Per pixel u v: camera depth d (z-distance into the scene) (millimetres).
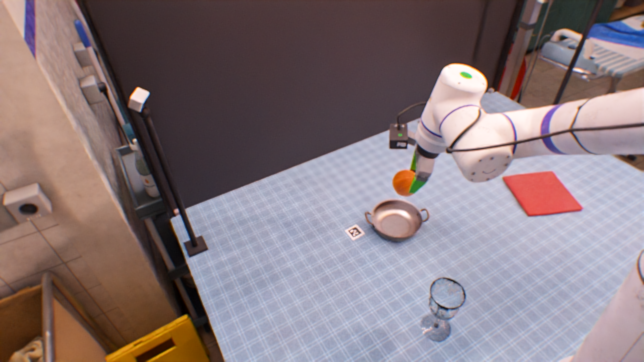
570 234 1211
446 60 1558
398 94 1534
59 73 1090
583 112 664
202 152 1241
